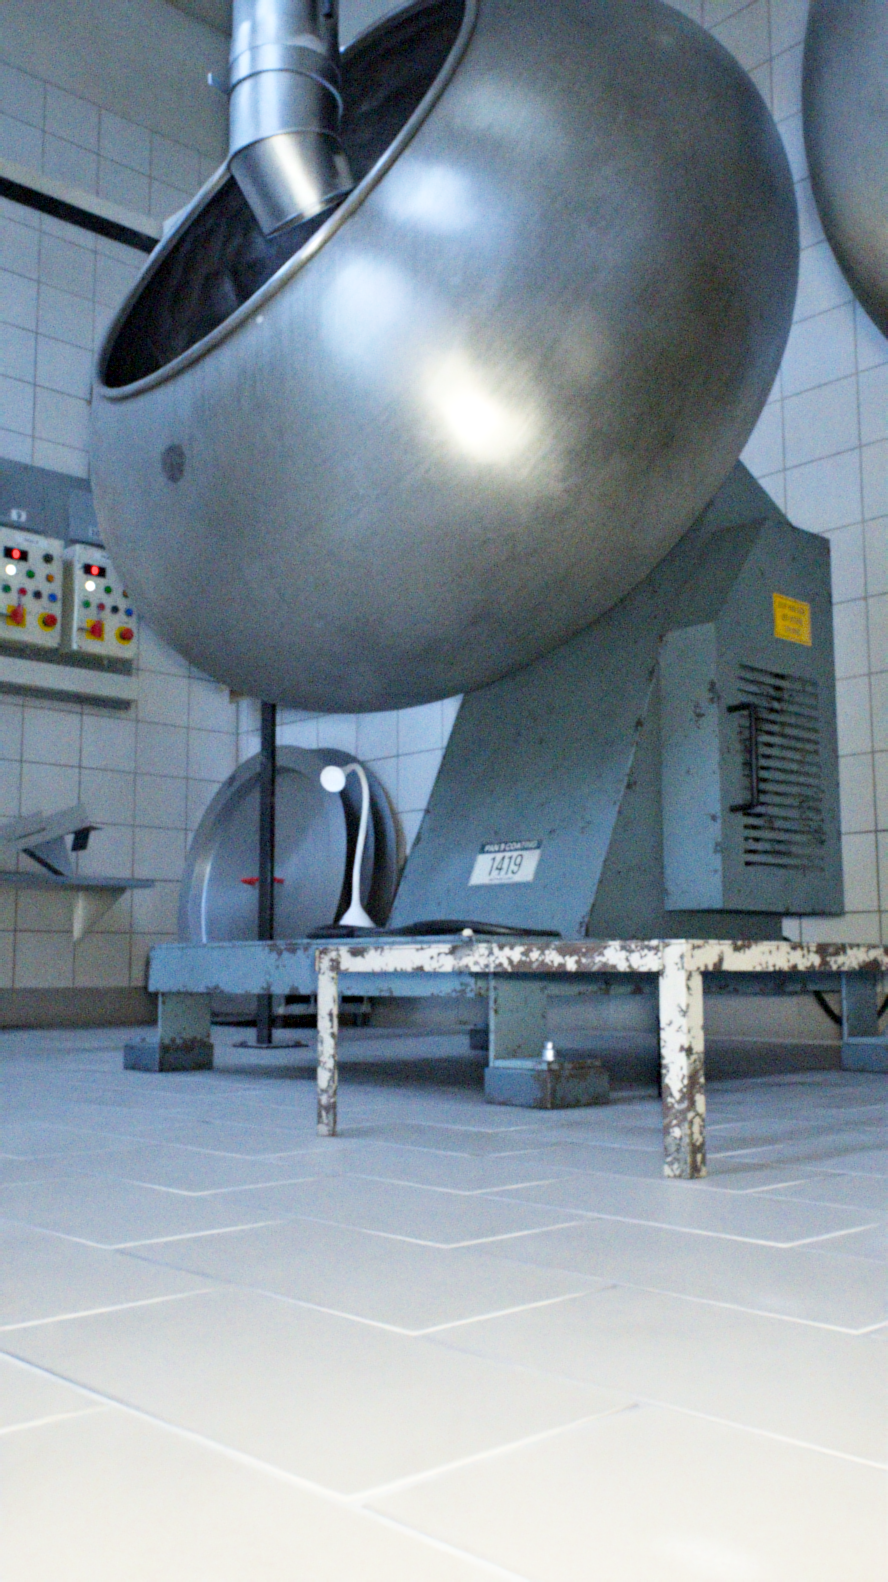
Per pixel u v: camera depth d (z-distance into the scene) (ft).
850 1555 1.320
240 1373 1.918
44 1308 2.293
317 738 15.038
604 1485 1.499
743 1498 1.461
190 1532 1.376
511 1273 2.542
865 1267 2.587
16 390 14.677
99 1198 3.401
